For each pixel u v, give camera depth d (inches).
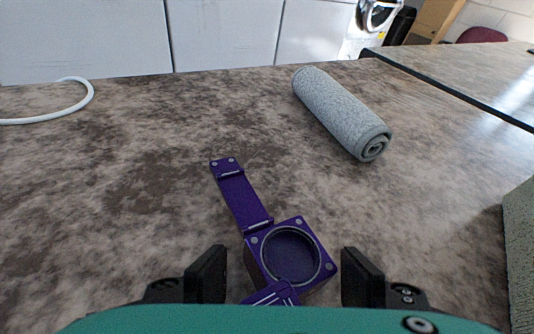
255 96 11.93
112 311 2.05
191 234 5.92
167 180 7.03
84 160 7.01
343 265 4.57
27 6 32.51
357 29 76.96
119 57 42.52
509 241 7.28
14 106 8.17
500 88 21.24
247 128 9.75
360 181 8.59
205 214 6.42
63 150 7.14
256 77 13.67
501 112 16.61
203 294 3.46
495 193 9.57
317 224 6.85
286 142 9.53
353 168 9.08
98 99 9.35
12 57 34.86
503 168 11.16
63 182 6.34
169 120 9.19
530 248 6.36
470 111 15.97
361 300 3.51
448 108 15.63
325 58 73.98
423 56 25.16
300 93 11.55
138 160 7.40
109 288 4.76
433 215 7.99
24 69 36.44
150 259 5.31
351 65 18.69
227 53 53.98
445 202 8.59
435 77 20.00
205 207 6.58
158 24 42.64
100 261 5.10
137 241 5.55
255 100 11.63
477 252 7.16
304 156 9.07
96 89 9.83
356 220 7.22
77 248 5.20
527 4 90.08
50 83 9.55
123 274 4.99
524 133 14.84
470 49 34.31
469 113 15.66
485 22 100.85
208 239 5.91
